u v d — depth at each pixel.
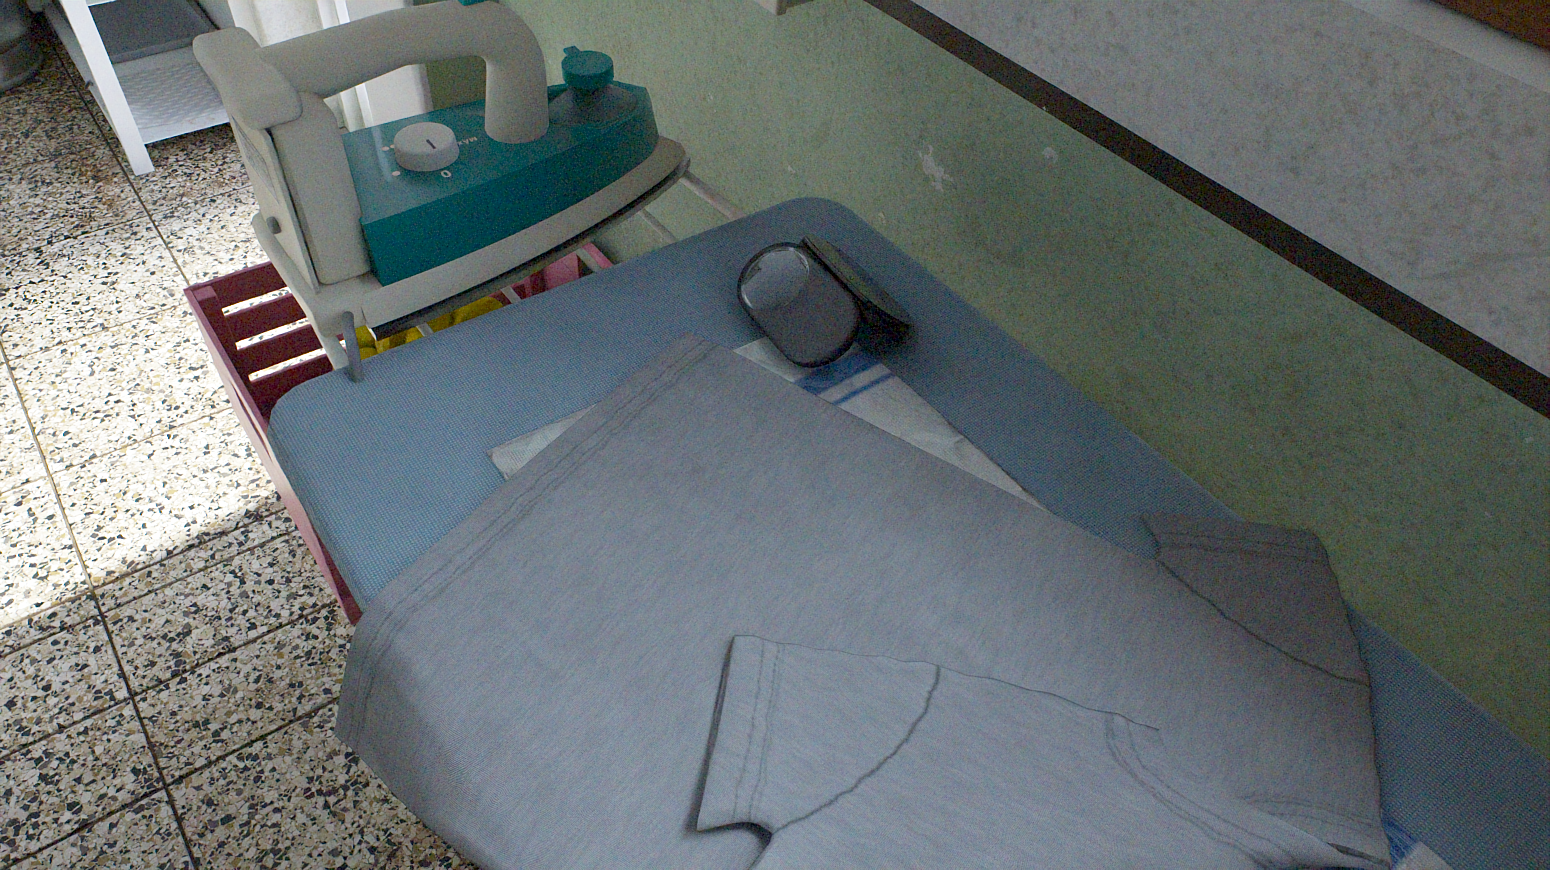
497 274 0.641
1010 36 0.600
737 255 0.657
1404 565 0.530
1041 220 0.637
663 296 0.627
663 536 0.499
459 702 0.438
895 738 0.430
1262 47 0.484
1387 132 0.454
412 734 0.437
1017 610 0.481
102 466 1.701
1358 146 0.467
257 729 1.409
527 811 0.408
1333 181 0.482
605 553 0.490
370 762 0.452
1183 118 0.532
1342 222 0.486
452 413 0.555
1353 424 0.522
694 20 0.855
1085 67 0.568
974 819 0.404
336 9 2.205
